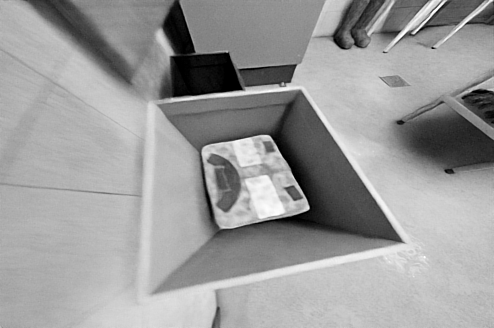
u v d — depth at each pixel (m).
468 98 0.677
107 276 0.185
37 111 0.158
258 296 0.537
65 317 0.138
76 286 0.152
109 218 0.207
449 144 0.863
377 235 0.231
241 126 0.460
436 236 0.634
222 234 0.497
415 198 0.711
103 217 0.199
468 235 0.637
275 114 0.426
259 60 0.901
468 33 1.533
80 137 0.196
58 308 0.135
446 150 0.843
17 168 0.133
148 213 0.206
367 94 1.067
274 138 0.589
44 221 0.141
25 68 0.157
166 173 0.290
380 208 0.214
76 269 0.156
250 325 0.501
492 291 0.548
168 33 0.873
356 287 0.551
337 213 0.324
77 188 0.177
